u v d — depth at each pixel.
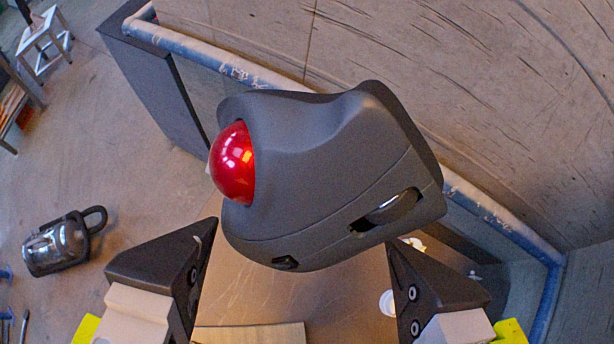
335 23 0.246
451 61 0.211
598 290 0.190
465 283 0.088
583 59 0.112
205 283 0.369
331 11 0.234
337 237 0.089
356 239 0.090
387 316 0.378
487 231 0.422
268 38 0.312
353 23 0.235
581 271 0.250
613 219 0.182
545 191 0.256
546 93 0.166
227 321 0.354
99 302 1.049
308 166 0.077
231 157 0.087
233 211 0.115
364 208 0.082
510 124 0.224
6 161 1.178
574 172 0.200
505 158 0.265
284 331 0.348
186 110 0.790
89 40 1.606
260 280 0.380
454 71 0.219
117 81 1.485
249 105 0.090
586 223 0.232
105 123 1.378
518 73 0.174
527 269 0.398
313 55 0.303
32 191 1.163
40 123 1.320
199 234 0.105
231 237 0.121
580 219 0.238
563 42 0.118
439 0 0.167
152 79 0.708
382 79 0.282
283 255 0.100
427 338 0.077
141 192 1.275
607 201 0.178
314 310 0.373
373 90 0.072
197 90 0.549
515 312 0.366
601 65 0.098
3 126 1.009
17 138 1.253
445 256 0.418
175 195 1.293
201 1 0.295
